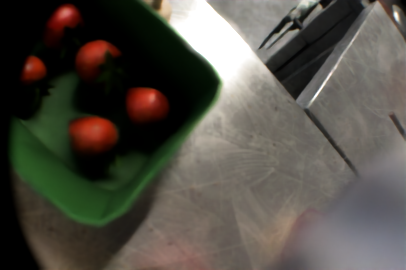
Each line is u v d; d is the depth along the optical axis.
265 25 1.389
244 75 0.169
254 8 1.372
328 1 0.464
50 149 0.102
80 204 0.080
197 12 0.159
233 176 0.152
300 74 0.529
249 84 0.170
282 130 0.178
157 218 0.127
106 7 0.102
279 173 0.170
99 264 0.109
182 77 0.119
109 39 0.123
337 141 0.207
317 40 0.484
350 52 0.243
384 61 0.283
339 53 0.247
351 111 0.224
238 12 1.306
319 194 0.186
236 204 0.150
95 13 0.110
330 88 0.214
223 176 0.149
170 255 0.127
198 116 0.099
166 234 0.127
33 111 0.102
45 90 0.098
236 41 0.171
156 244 0.124
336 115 0.212
